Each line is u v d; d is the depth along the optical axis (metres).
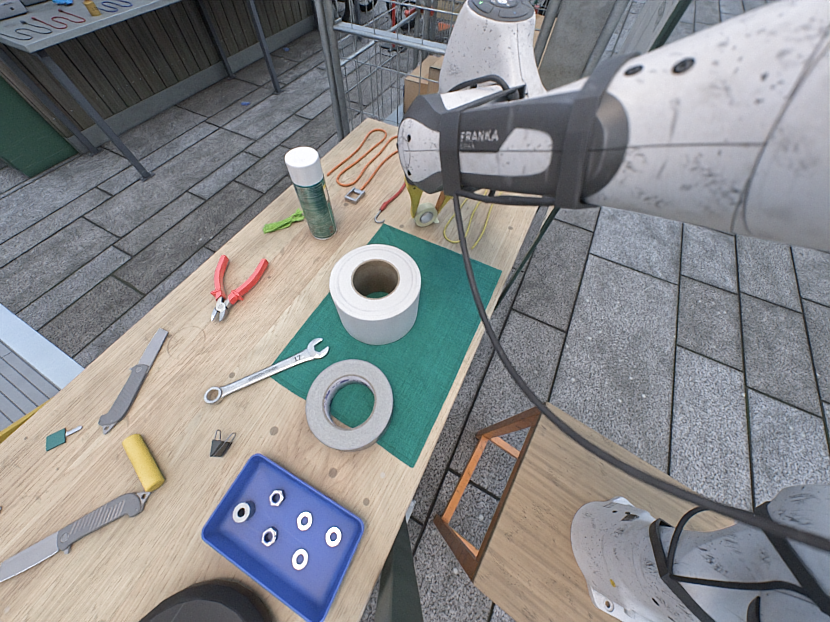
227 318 0.555
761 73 0.120
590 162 0.166
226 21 2.668
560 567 0.515
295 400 0.478
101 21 1.537
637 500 0.566
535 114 0.182
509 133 0.201
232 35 2.760
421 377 0.498
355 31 0.838
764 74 0.119
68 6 1.631
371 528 0.393
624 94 0.152
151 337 0.534
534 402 0.198
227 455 0.437
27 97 1.873
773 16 0.123
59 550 0.380
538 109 0.180
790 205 0.123
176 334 0.538
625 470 0.159
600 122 0.155
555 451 0.608
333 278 0.475
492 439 1.097
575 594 0.497
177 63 2.480
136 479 0.421
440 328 0.545
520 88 0.291
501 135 0.208
